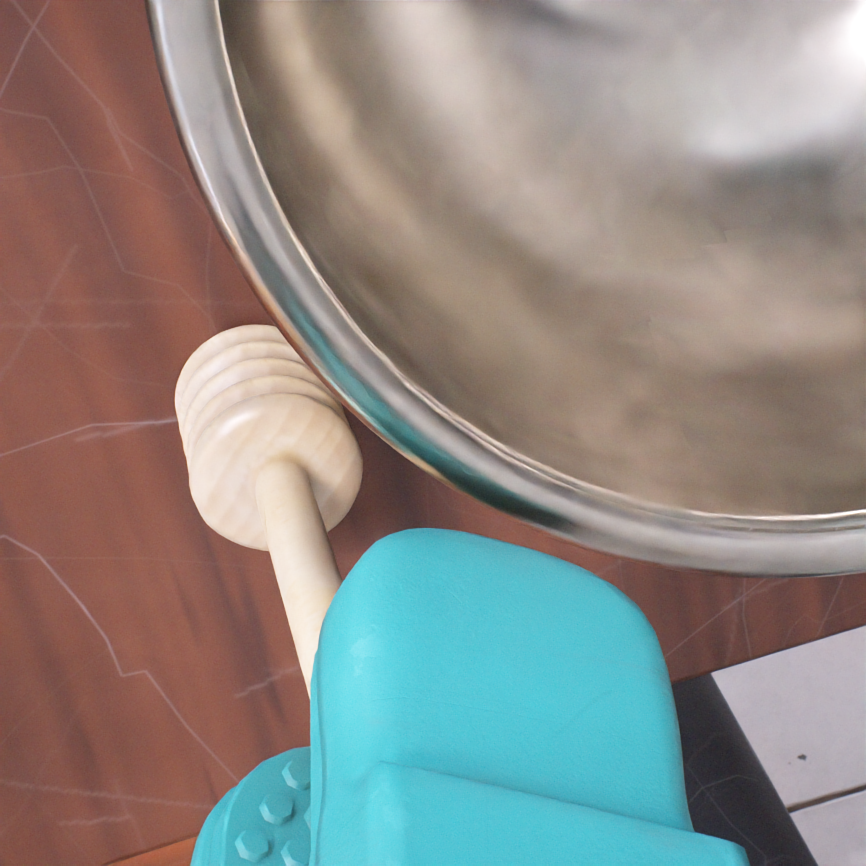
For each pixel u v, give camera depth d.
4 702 0.249
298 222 0.155
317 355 0.148
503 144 0.197
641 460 0.172
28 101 0.216
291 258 0.144
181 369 0.234
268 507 0.203
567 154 0.201
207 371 0.226
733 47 0.205
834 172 0.203
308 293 0.145
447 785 0.125
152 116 0.220
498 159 0.197
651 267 0.198
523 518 0.158
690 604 0.264
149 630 0.249
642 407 0.181
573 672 0.143
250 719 0.258
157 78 0.218
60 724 0.252
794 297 0.197
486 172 0.195
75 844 0.261
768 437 0.180
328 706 0.137
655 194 0.202
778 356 0.191
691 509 0.165
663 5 0.203
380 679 0.135
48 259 0.225
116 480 0.239
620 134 0.203
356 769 0.130
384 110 0.187
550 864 0.124
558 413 0.174
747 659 0.271
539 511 0.158
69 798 0.258
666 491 0.167
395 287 0.172
